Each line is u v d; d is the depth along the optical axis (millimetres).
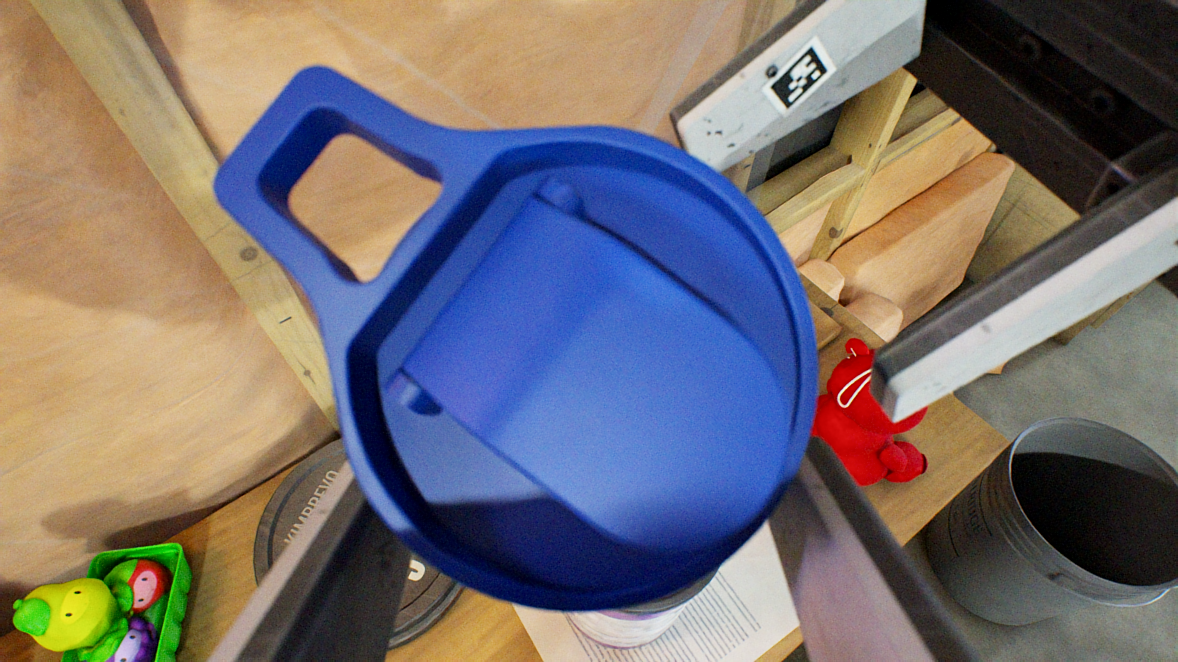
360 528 94
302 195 505
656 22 600
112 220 424
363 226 554
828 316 744
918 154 1294
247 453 643
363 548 93
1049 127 130
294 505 604
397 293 83
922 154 1302
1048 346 1677
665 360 73
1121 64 106
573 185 93
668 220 93
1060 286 98
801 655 1260
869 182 1255
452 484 90
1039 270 100
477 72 520
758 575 594
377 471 82
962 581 1263
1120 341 1685
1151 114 114
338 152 492
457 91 514
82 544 595
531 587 86
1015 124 139
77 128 384
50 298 426
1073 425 1153
